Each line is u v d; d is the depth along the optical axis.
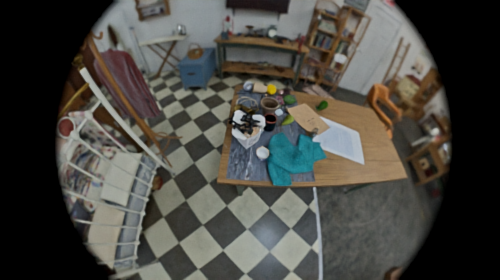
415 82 1.841
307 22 1.743
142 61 2.253
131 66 0.607
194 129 1.669
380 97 1.332
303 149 0.711
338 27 1.698
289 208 1.235
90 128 0.800
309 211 1.225
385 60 1.949
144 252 0.805
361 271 0.816
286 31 1.937
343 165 0.697
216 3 1.522
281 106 0.872
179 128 1.656
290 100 0.890
